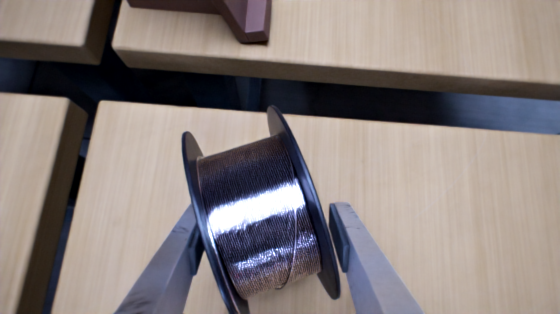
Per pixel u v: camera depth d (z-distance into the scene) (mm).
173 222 217
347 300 209
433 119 1116
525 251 222
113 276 207
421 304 210
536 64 259
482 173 234
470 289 214
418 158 235
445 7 269
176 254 108
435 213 226
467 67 256
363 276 102
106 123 232
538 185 234
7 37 246
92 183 221
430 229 223
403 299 88
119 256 210
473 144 240
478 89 273
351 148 235
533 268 219
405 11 266
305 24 259
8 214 214
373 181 229
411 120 1112
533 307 213
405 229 222
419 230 222
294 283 210
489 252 220
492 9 271
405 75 259
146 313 83
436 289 213
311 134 236
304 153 232
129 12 255
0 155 223
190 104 1093
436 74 255
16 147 225
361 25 261
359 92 1130
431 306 210
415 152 236
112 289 205
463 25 265
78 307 201
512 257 220
